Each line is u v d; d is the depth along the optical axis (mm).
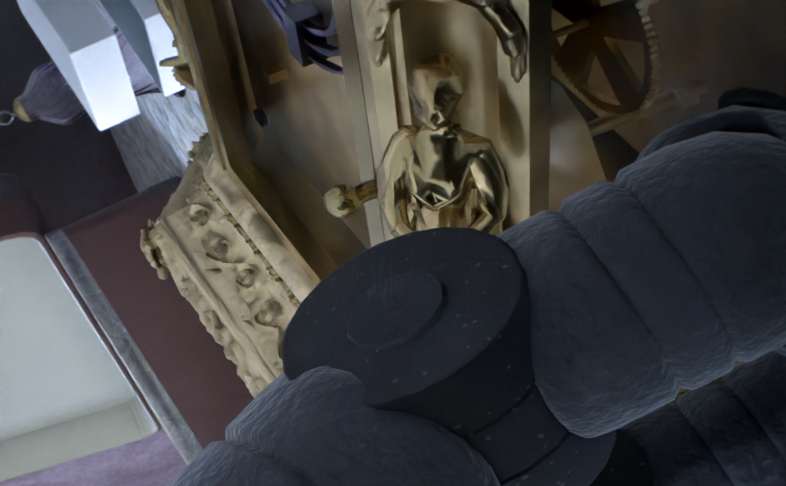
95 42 599
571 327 105
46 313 1302
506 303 105
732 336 107
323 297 116
